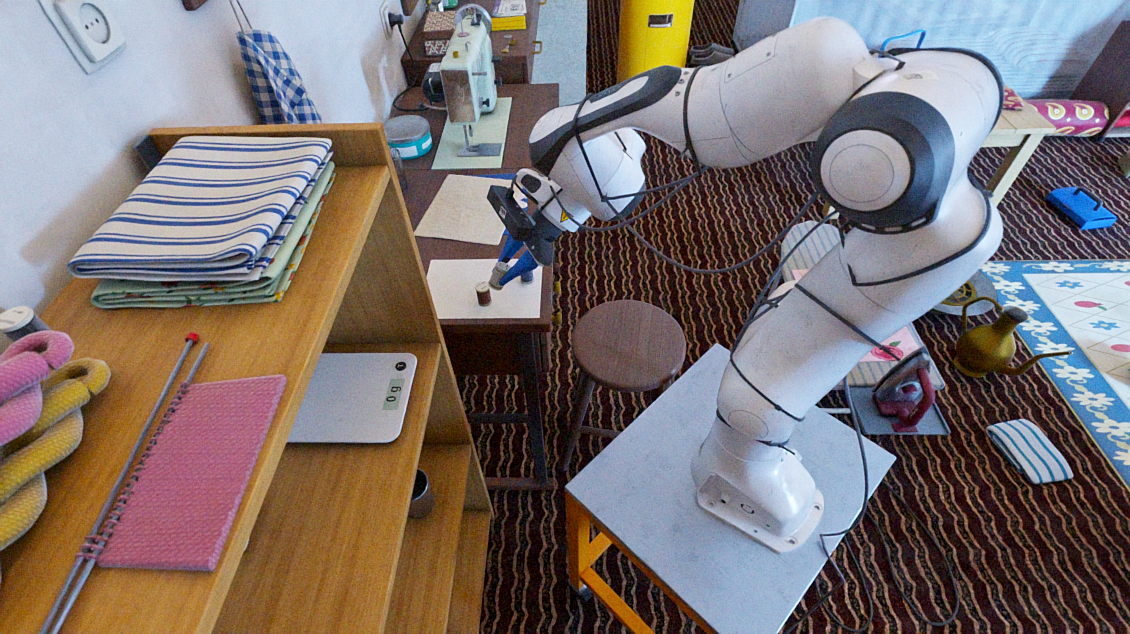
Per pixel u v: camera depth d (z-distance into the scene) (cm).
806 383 63.4
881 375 157.7
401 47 174.9
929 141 41.0
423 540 110.2
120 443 44.7
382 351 97.0
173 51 75.8
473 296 109.4
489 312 106.3
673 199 254.0
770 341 65.1
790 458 88.7
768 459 83.9
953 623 134.4
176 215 57.7
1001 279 211.4
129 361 50.5
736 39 360.7
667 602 140.1
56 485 42.4
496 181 135.5
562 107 74.1
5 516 37.6
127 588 37.1
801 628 135.0
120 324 53.8
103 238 54.1
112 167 65.7
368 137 68.5
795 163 269.7
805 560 87.6
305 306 54.4
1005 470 160.1
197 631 35.3
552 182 87.0
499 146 146.6
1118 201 240.3
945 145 41.6
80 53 60.9
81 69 61.7
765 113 52.8
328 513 77.4
